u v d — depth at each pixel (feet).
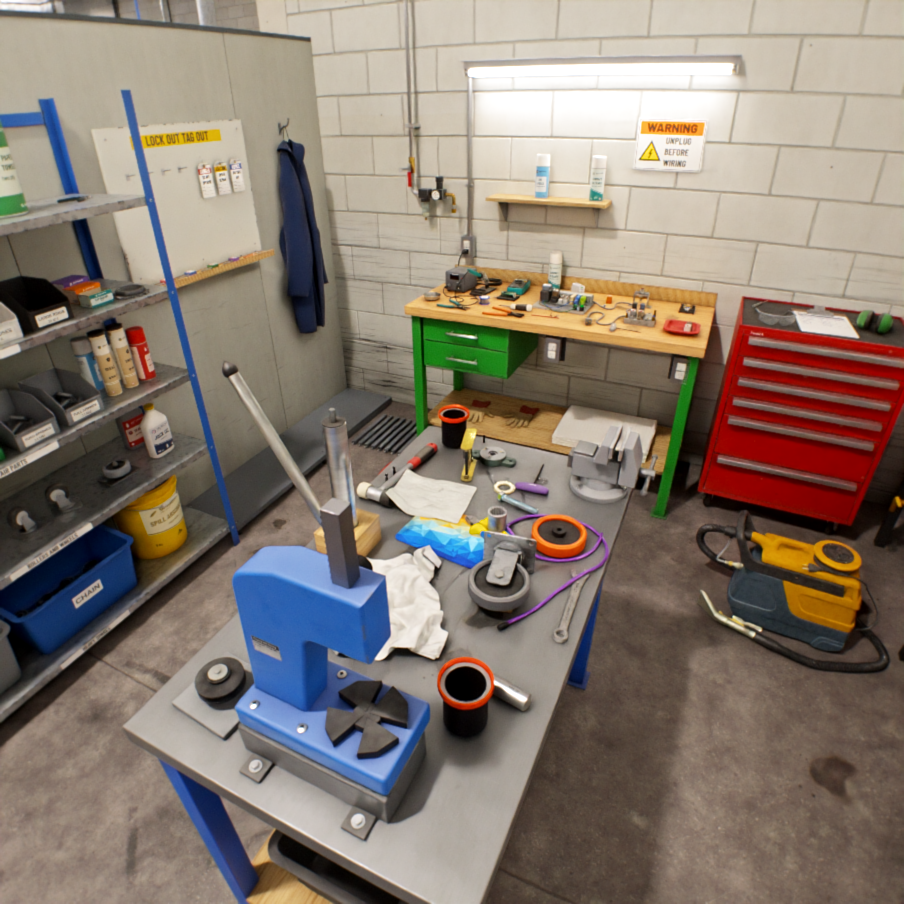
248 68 8.755
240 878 4.049
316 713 2.784
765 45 7.238
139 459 7.585
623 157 8.656
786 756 5.778
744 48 7.353
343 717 2.703
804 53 7.100
